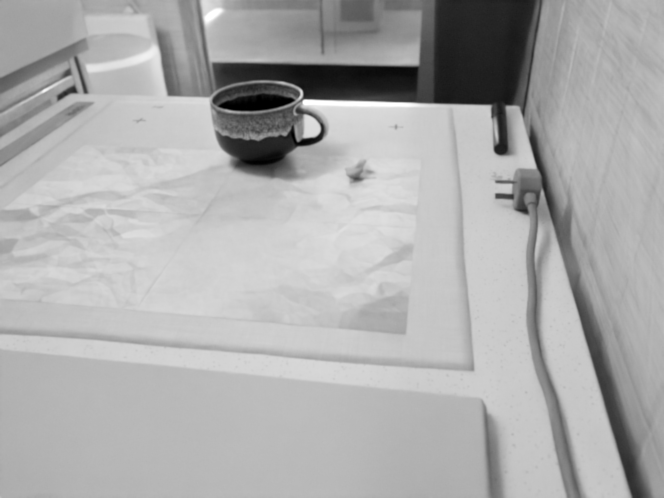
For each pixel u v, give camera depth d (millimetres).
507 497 314
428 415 341
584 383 379
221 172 650
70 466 320
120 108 835
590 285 482
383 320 433
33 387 370
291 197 597
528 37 875
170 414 348
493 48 980
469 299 454
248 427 338
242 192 609
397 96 3181
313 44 3260
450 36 941
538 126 760
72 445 332
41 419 348
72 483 311
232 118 608
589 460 331
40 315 451
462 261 493
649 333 355
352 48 3166
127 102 855
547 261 493
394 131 733
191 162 675
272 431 335
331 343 414
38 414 351
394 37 3331
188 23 2084
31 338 433
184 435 335
